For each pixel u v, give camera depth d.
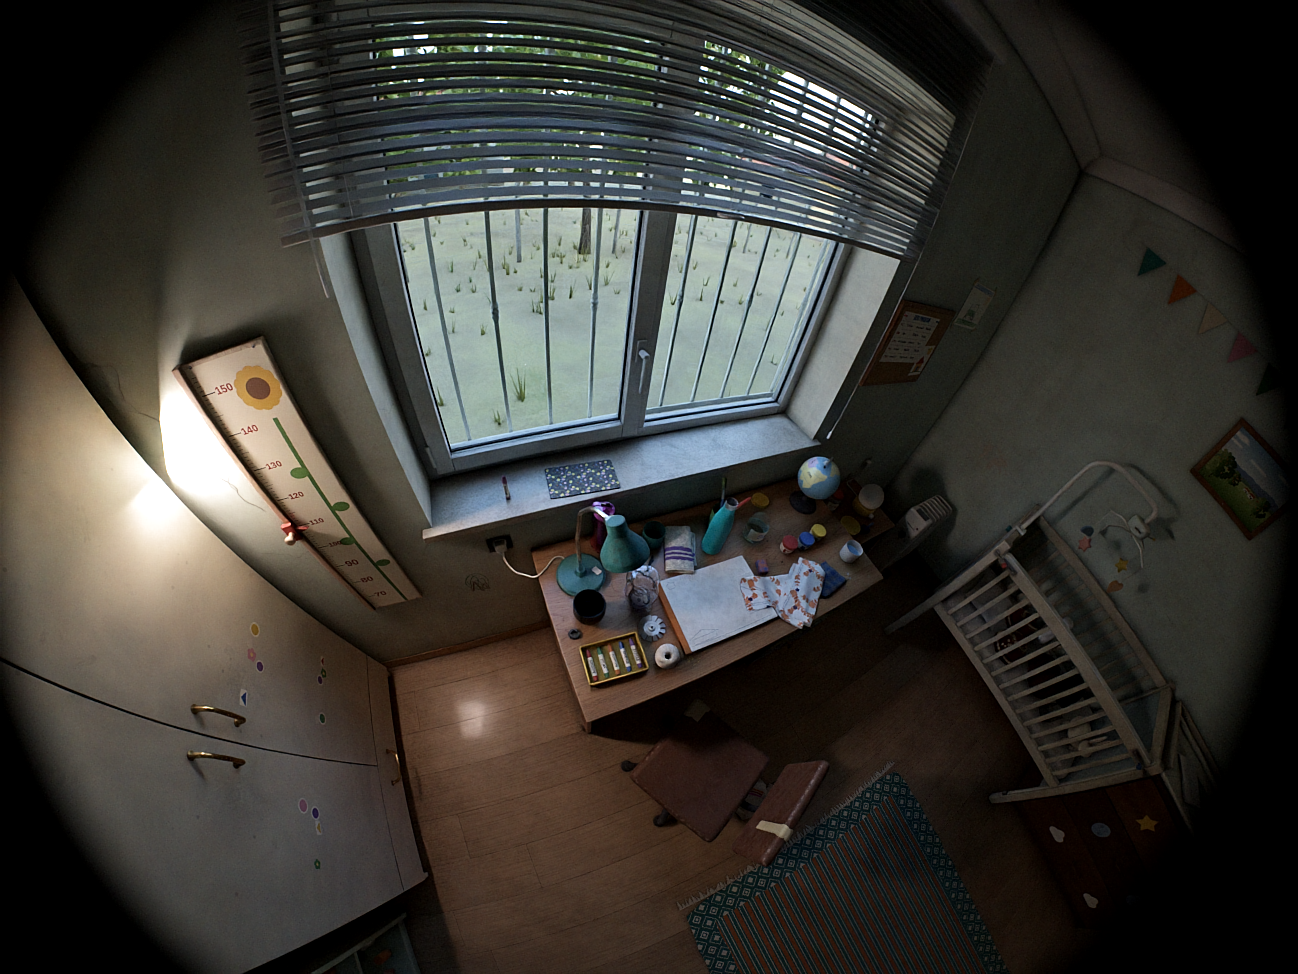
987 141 0.573
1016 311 1.258
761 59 0.365
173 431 0.433
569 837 1.122
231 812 0.359
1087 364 1.005
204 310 0.353
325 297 0.454
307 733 0.710
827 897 0.952
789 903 0.950
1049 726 1.005
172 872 0.182
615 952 0.818
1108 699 0.710
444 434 0.965
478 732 1.358
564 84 0.348
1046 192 0.761
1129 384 0.842
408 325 0.693
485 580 1.237
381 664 1.356
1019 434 1.416
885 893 0.930
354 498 0.764
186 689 0.391
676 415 1.319
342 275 0.490
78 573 0.231
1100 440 1.021
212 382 0.422
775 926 0.885
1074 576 1.188
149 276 0.266
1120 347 0.840
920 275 0.918
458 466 1.040
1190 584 0.645
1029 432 1.362
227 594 0.594
